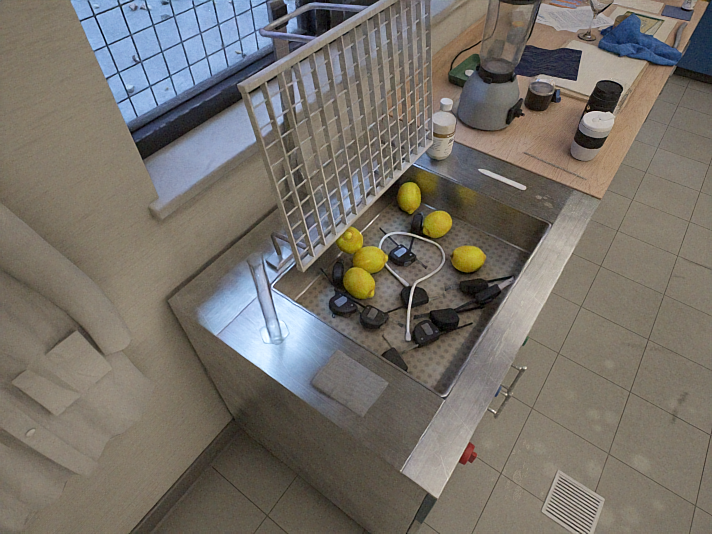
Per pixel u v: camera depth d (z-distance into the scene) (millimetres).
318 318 1011
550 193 1273
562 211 1227
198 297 1045
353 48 849
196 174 968
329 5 912
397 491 906
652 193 2606
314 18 1244
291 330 990
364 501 1172
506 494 1604
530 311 1023
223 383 1289
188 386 1332
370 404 883
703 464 1670
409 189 1359
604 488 1617
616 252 2322
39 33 621
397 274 1253
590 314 2083
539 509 1574
